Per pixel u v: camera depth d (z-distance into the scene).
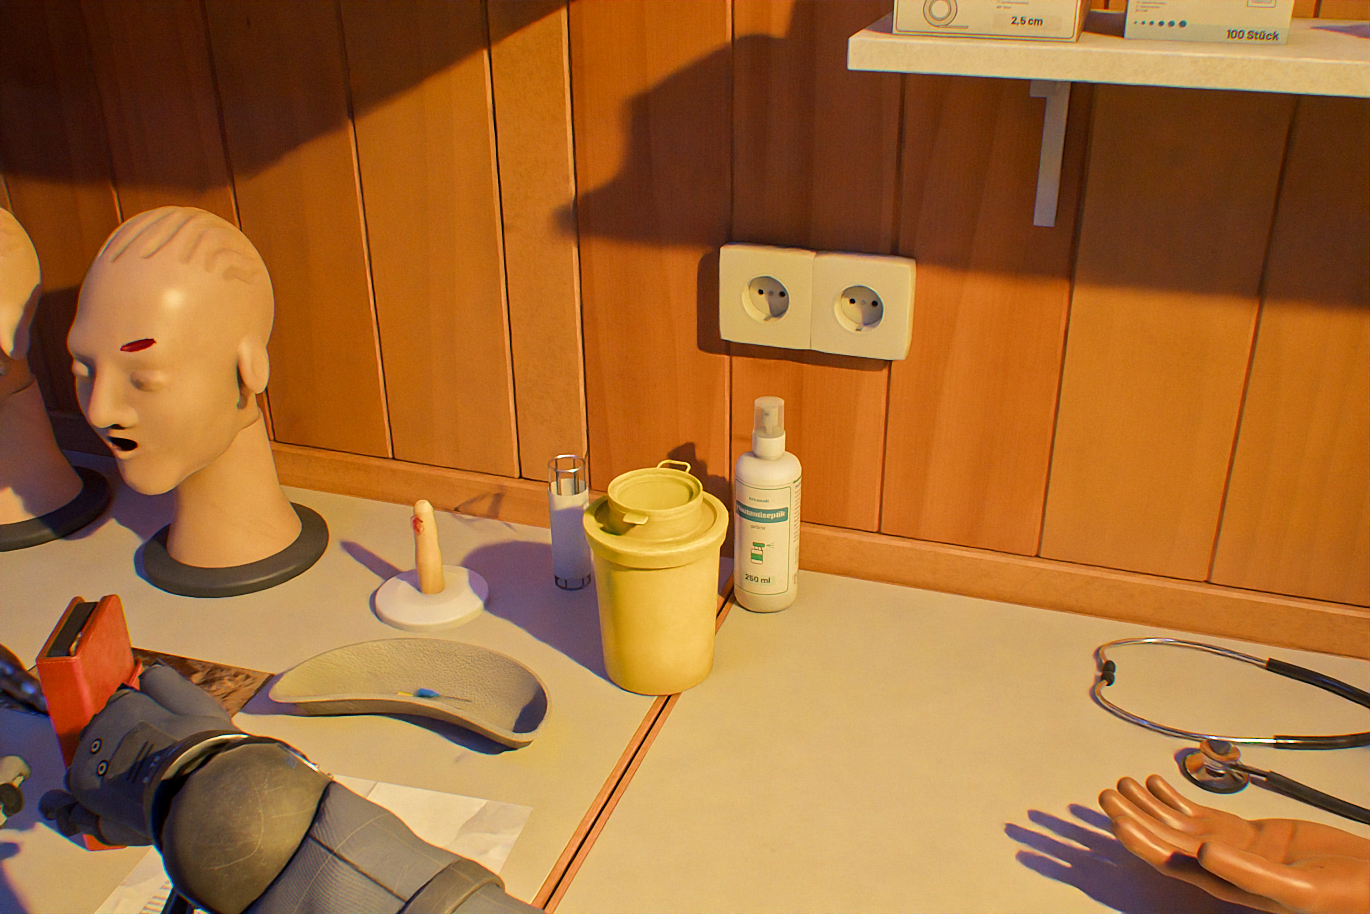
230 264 1.073
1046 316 1.044
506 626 1.119
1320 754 0.958
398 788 0.929
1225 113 0.939
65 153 1.290
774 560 1.107
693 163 1.085
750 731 0.987
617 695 1.029
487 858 0.865
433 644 1.036
